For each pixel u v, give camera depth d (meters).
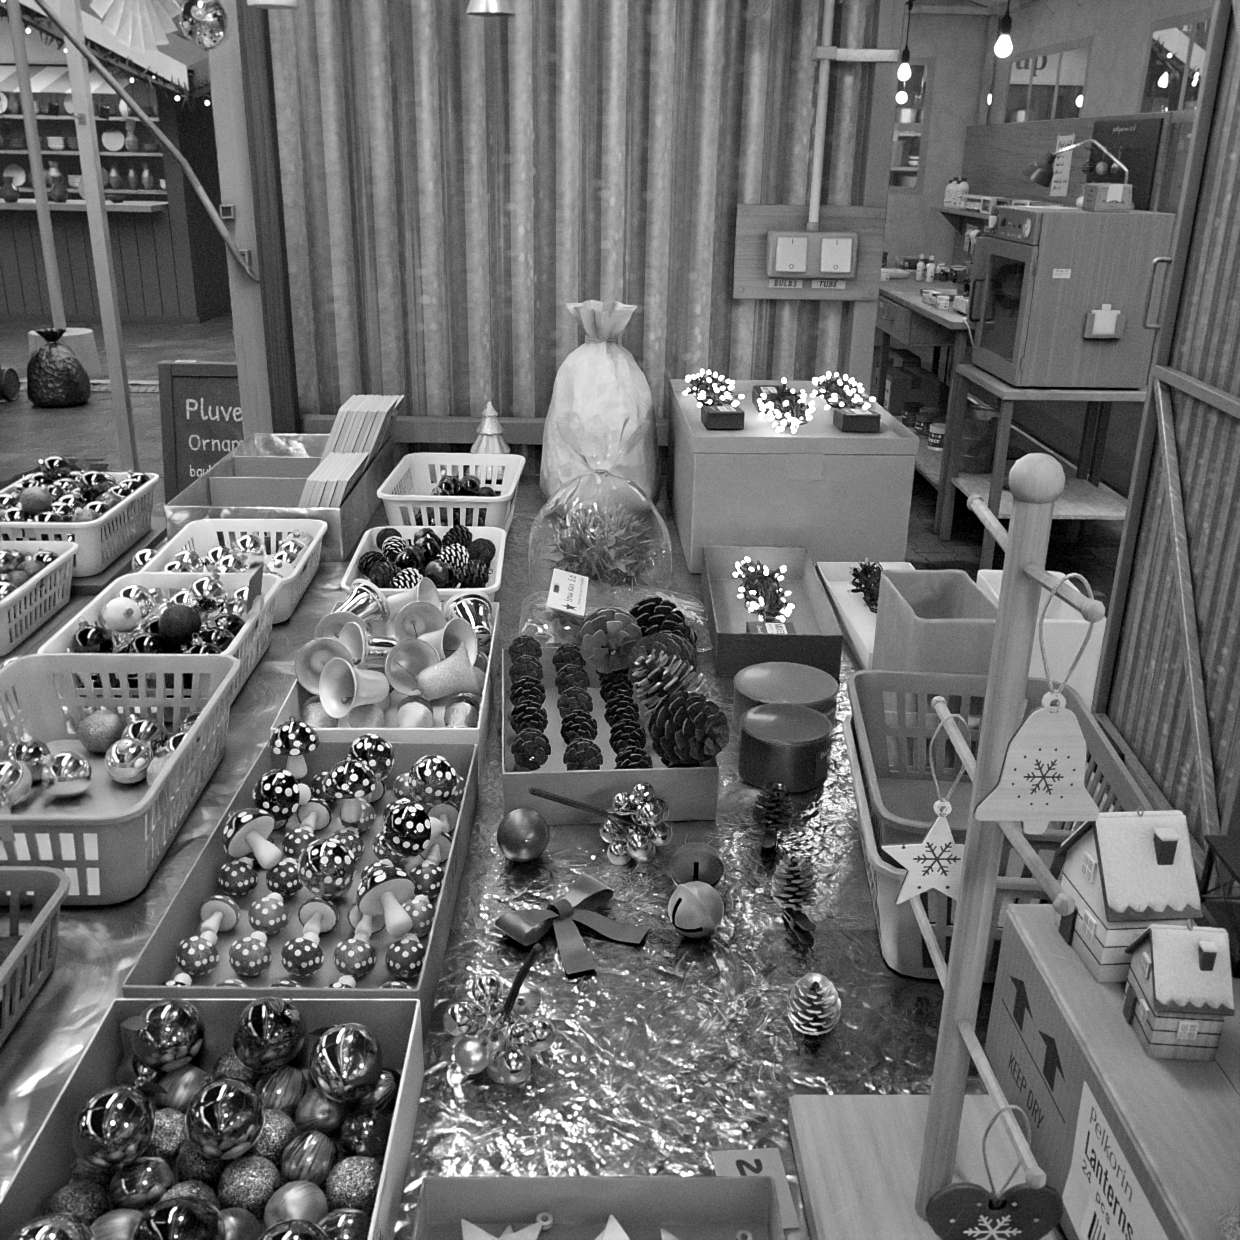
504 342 2.108
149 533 1.856
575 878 0.941
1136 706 3.156
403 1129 0.656
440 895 0.829
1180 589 2.834
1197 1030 0.596
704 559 1.539
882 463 1.584
